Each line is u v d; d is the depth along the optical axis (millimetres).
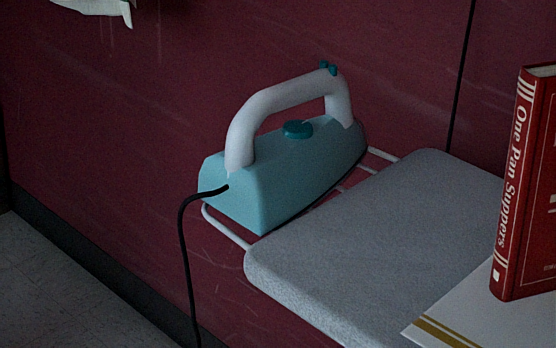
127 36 2039
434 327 916
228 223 1967
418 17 1423
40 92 2424
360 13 1509
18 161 2653
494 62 1345
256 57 1736
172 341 2281
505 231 925
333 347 1828
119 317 2355
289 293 970
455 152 1449
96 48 2151
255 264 1005
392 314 933
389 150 1553
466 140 1426
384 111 1535
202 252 2077
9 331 2296
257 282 1004
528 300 959
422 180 1168
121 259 2370
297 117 1701
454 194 1141
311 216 1088
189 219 2076
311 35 1609
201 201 2018
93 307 2387
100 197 2354
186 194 2054
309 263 1006
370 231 1064
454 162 1211
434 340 899
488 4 1322
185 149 2004
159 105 2027
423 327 916
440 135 1461
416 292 966
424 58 1439
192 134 1967
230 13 1754
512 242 922
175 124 2003
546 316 937
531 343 900
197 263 2107
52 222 2598
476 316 933
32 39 2369
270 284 988
